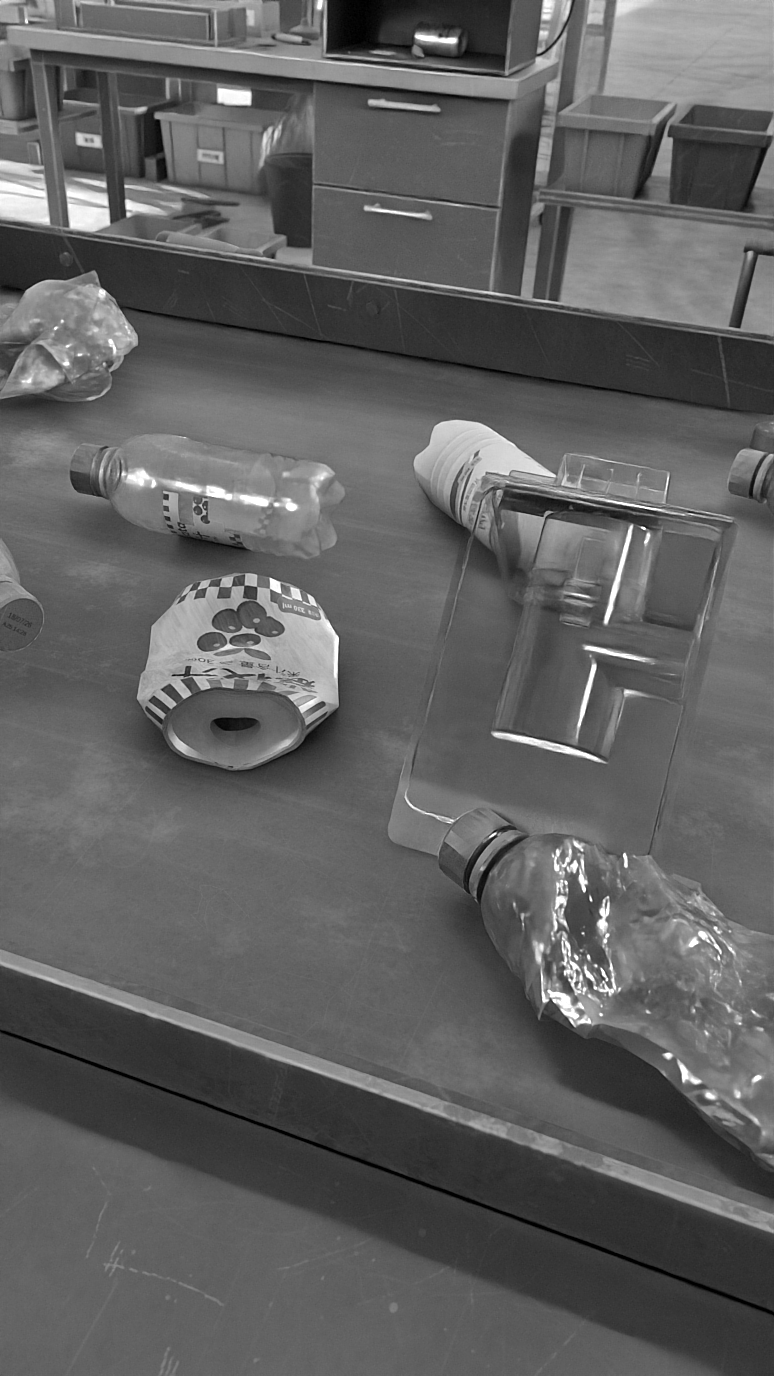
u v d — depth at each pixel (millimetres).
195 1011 332
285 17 5182
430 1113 304
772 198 2679
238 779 510
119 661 582
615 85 8753
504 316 928
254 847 474
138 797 497
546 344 928
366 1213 315
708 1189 294
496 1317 294
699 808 509
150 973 418
